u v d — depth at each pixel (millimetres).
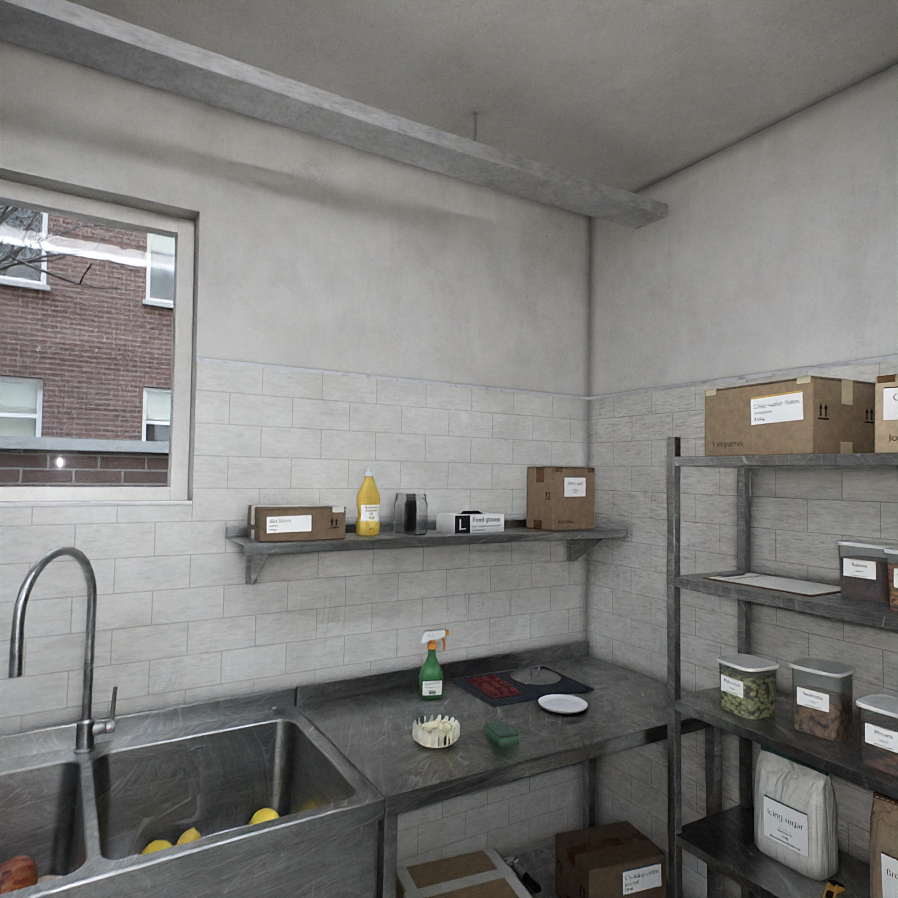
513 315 2624
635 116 2085
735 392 1851
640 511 2543
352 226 2275
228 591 2029
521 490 2619
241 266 2077
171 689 1942
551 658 2653
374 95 1991
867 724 1531
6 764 1695
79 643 1825
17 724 1752
